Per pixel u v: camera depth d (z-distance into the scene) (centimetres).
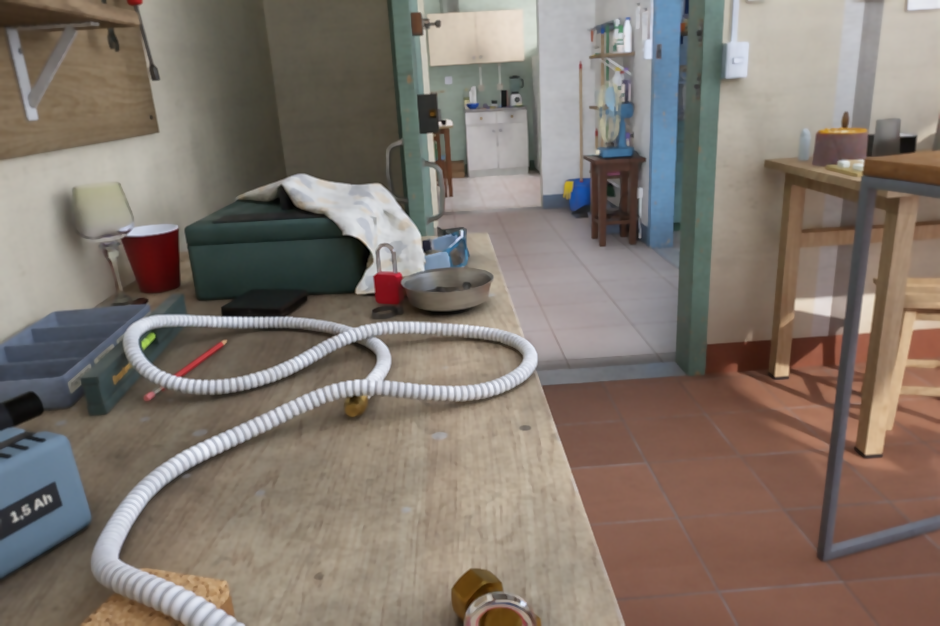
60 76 102.4
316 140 251.1
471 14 867.9
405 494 54.5
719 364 286.1
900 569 171.2
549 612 41.6
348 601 43.5
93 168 113.5
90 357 78.6
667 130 472.3
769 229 269.5
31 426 69.8
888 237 200.2
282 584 45.3
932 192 132.0
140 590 38.6
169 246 114.1
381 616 42.1
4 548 46.8
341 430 65.3
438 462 58.8
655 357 306.8
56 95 101.0
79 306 106.4
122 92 122.3
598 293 401.1
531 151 953.9
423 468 58.0
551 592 43.2
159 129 141.4
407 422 66.1
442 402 69.9
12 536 47.2
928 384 266.7
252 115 213.1
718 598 165.3
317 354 79.8
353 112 248.7
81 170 109.7
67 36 91.1
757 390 269.9
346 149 252.6
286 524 51.6
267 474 58.5
